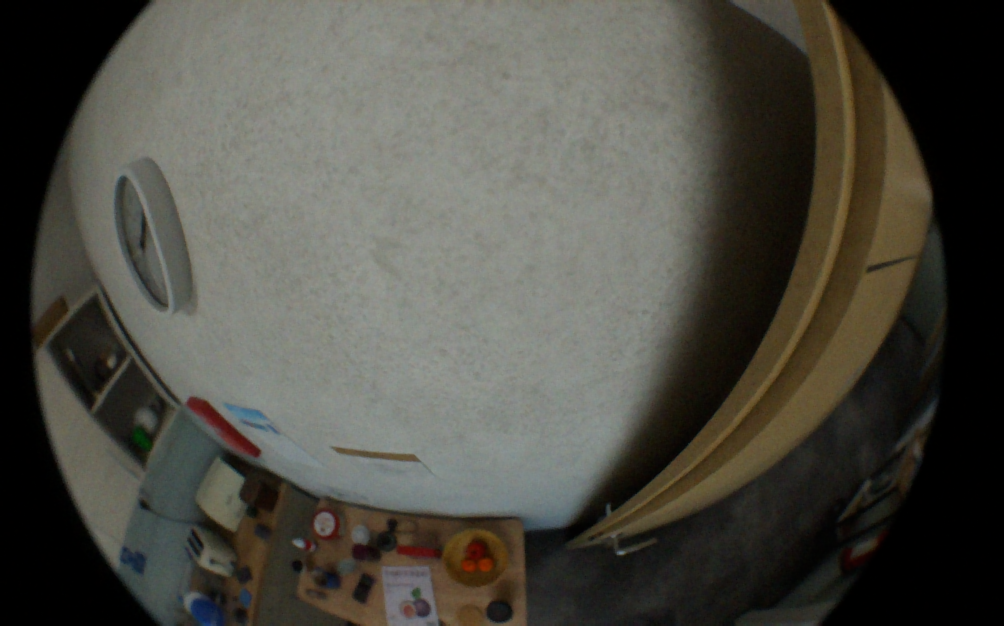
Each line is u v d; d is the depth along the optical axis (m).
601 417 0.340
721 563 0.591
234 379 0.330
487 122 0.142
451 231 0.188
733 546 0.639
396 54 0.109
